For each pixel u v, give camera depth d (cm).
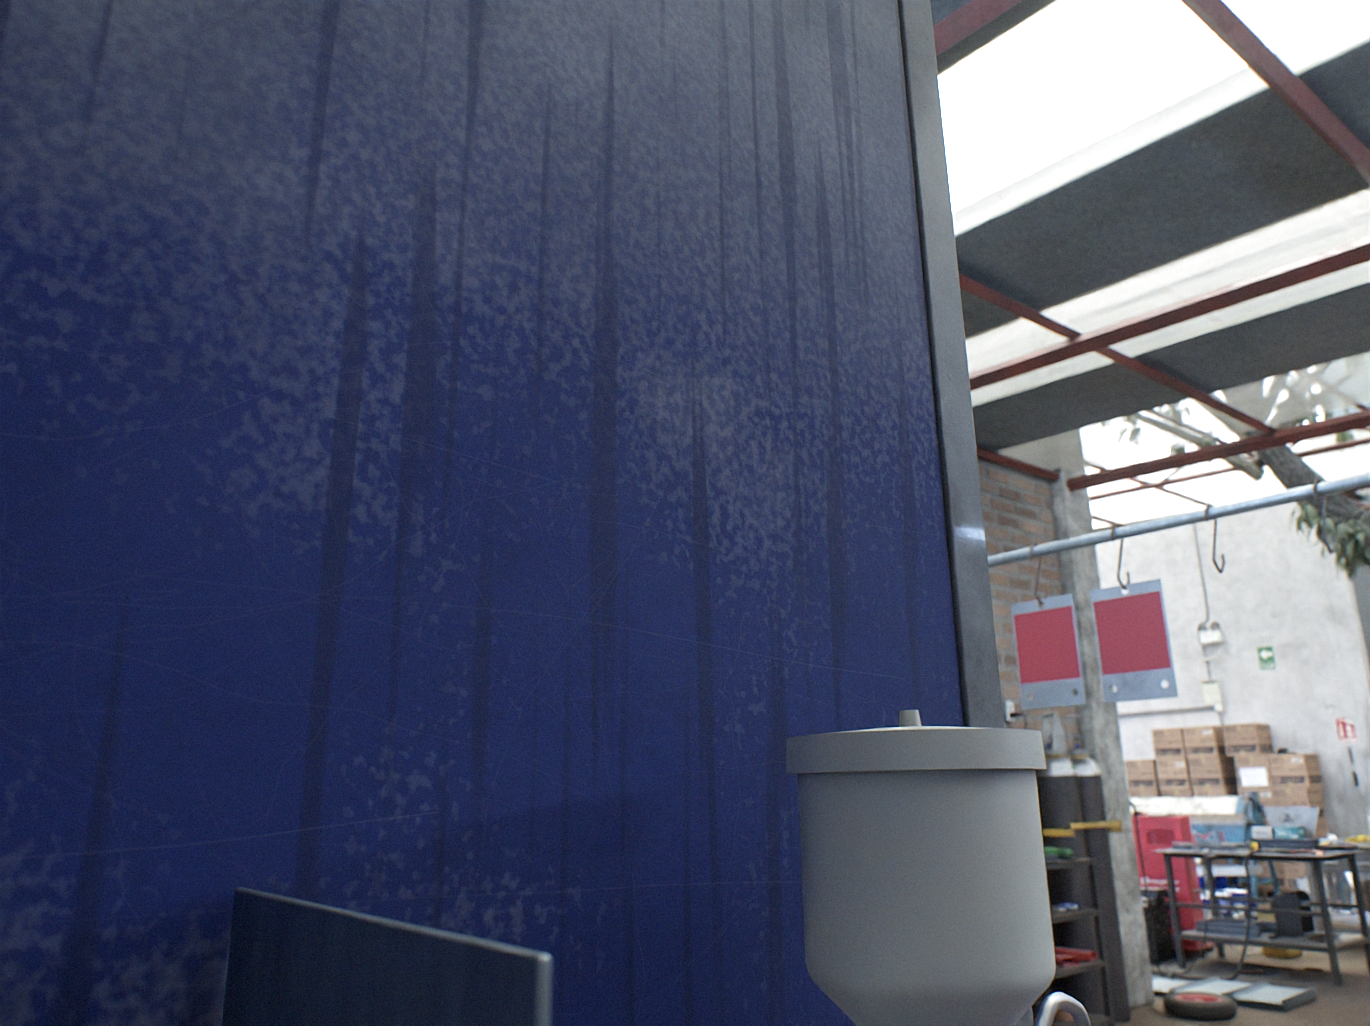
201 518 36.6
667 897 45.4
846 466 60.3
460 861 39.8
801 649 54.4
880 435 63.1
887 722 57.4
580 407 48.7
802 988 49.1
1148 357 499.9
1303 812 746.9
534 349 47.8
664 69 58.2
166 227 38.2
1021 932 37.2
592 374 49.6
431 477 42.8
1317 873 669.3
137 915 32.5
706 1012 45.3
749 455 55.3
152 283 37.4
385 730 39.1
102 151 37.3
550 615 45.0
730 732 50.0
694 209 57.1
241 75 41.5
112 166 37.4
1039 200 359.7
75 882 31.7
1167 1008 580.7
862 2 73.7
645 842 45.4
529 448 46.3
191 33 40.6
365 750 38.4
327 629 38.6
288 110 42.5
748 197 60.3
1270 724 1229.5
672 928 45.2
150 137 38.6
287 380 39.8
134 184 37.8
